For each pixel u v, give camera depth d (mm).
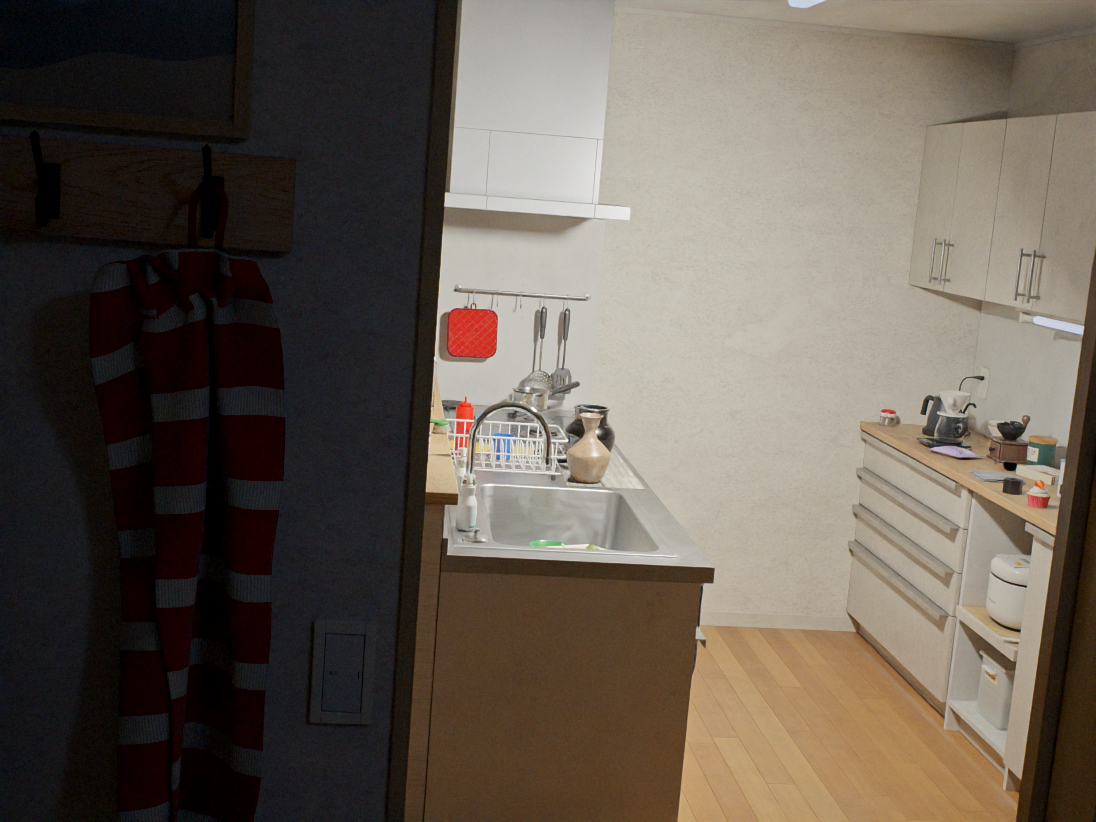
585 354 5520
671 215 5474
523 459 4230
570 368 5523
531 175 4720
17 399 1521
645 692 3396
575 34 4659
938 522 4823
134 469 1503
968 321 5672
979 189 4977
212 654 1576
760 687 5076
